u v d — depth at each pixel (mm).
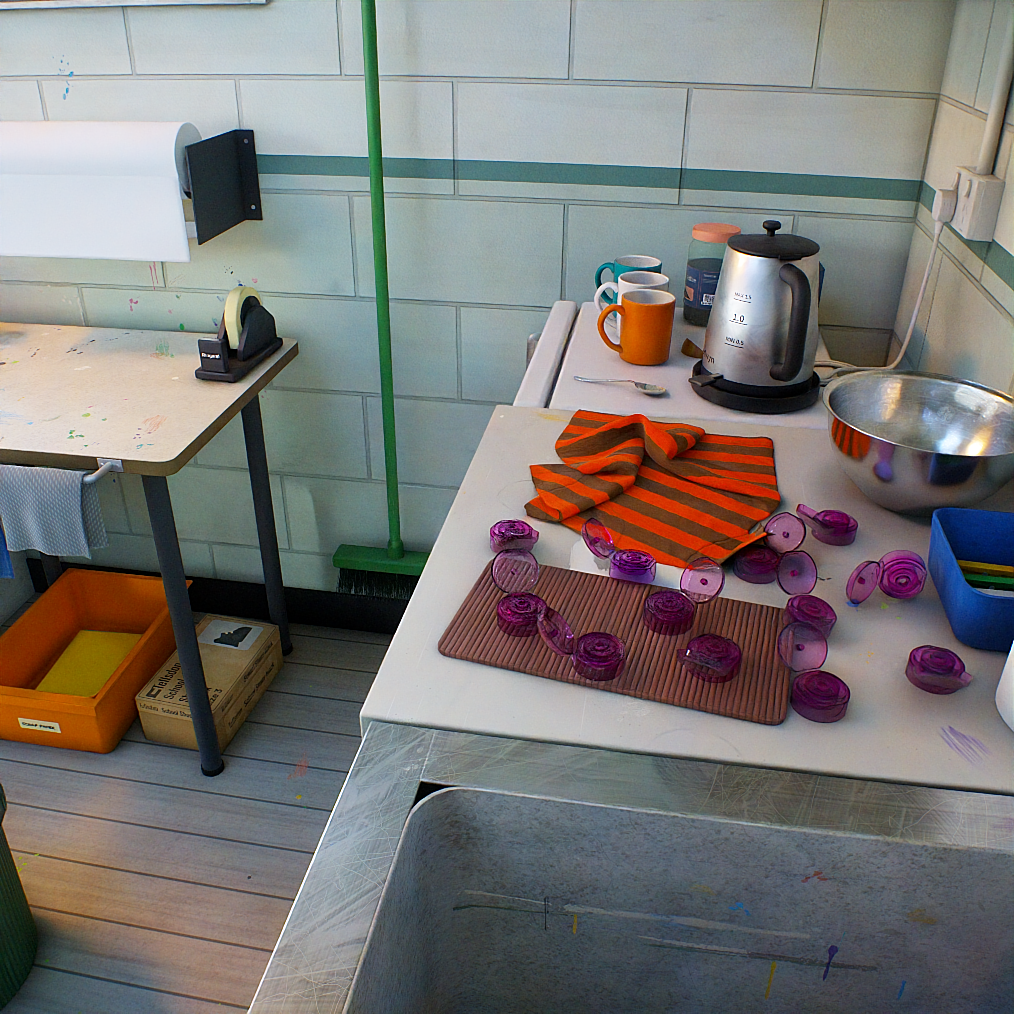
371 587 2067
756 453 1099
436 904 688
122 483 2136
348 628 2218
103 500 2169
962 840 605
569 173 1641
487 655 767
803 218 1610
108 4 1613
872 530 952
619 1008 732
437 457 1963
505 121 1616
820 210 1598
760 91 1524
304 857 1640
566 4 1510
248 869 1615
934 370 1408
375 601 2165
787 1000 695
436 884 679
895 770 661
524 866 674
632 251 1688
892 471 913
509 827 658
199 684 1701
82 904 1544
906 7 1428
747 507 986
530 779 654
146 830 1686
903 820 620
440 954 715
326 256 1791
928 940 642
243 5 1593
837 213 1596
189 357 1767
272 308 1862
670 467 1040
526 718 709
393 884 587
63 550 1420
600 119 1589
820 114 1525
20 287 1935
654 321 1365
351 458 1999
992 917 623
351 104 1645
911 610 831
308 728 1926
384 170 1693
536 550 916
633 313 1368
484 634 791
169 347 1815
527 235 1707
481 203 1693
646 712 715
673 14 1491
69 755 1847
